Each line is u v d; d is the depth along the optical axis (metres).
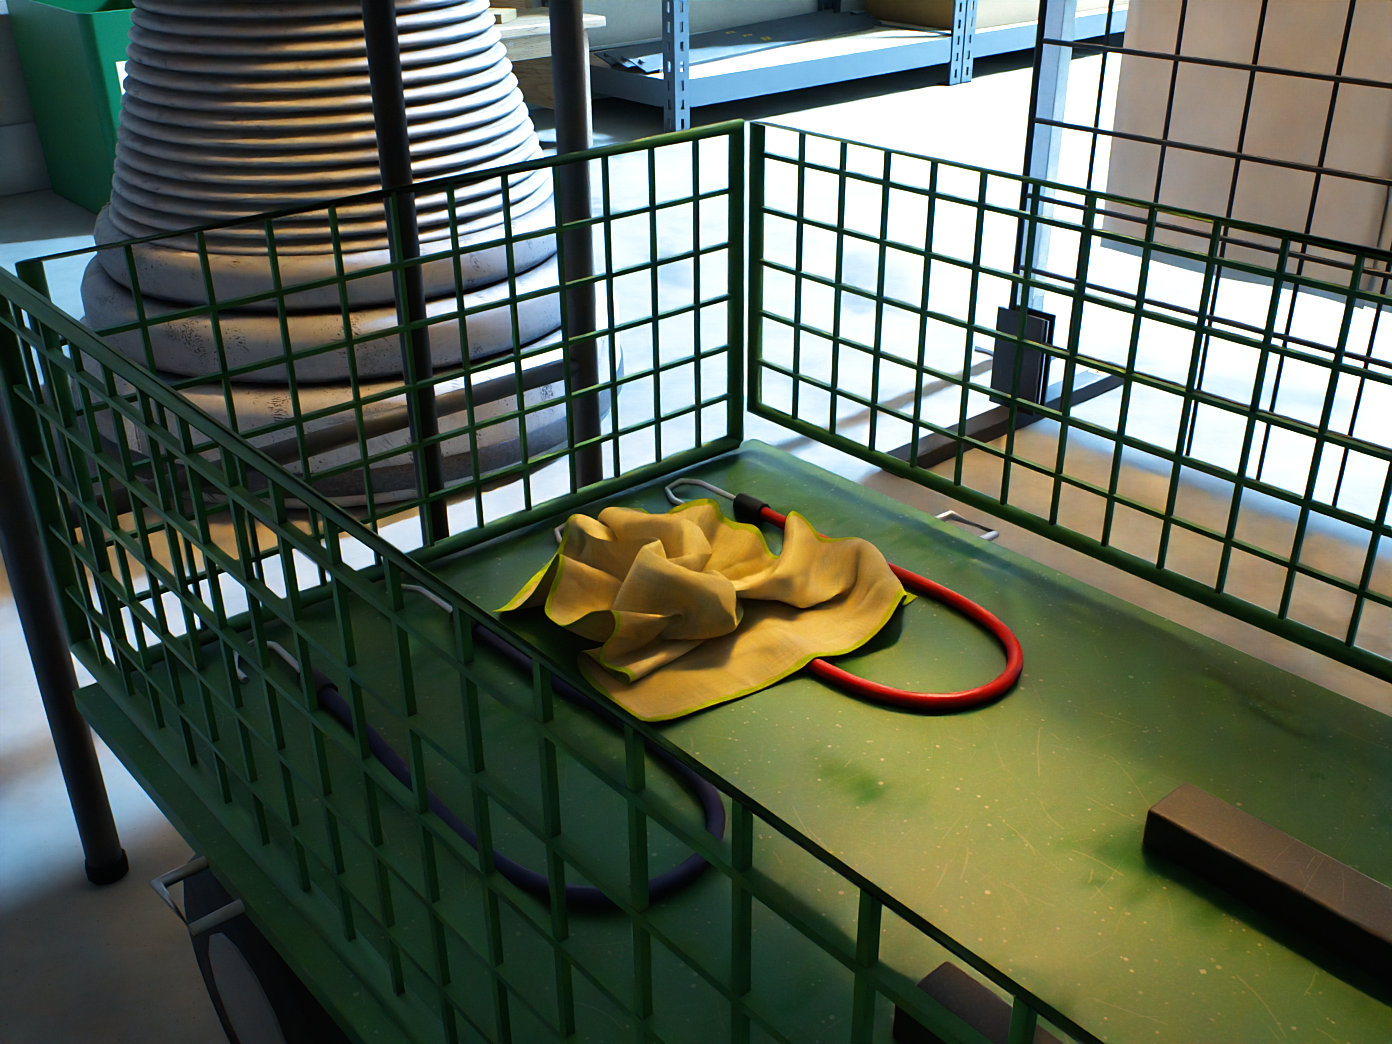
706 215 2.334
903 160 2.681
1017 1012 0.232
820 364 1.707
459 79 1.357
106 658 0.670
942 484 0.845
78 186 2.388
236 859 0.595
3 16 2.401
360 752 0.434
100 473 0.564
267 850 0.550
